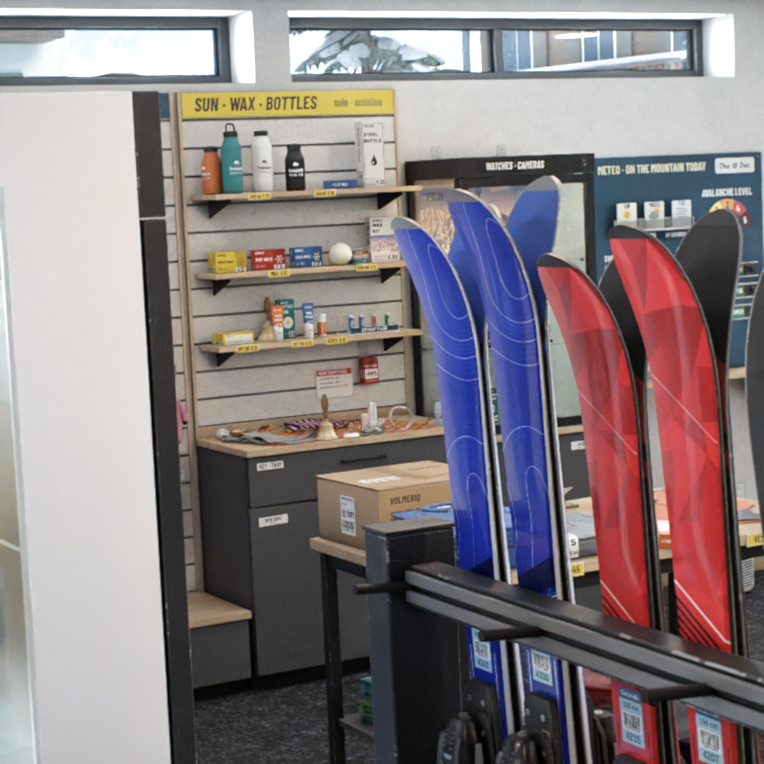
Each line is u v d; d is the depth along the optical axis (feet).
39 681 11.316
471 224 6.785
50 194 11.127
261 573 21.184
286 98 22.439
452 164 22.328
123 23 22.135
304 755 18.903
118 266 11.370
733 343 26.145
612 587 6.542
